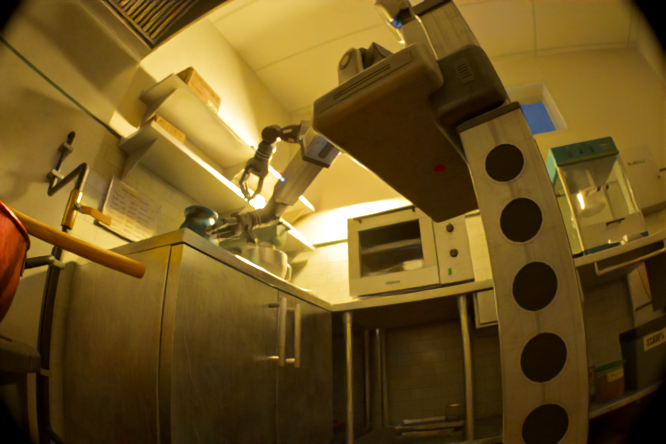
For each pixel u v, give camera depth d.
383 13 1.067
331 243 2.492
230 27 2.282
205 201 1.842
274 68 2.704
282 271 1.521
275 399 0.974
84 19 1.122
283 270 1.529
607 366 0.975
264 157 1.136
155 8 1.363
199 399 0.696
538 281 0.373
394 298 1.426
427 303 1.436
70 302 0.972
